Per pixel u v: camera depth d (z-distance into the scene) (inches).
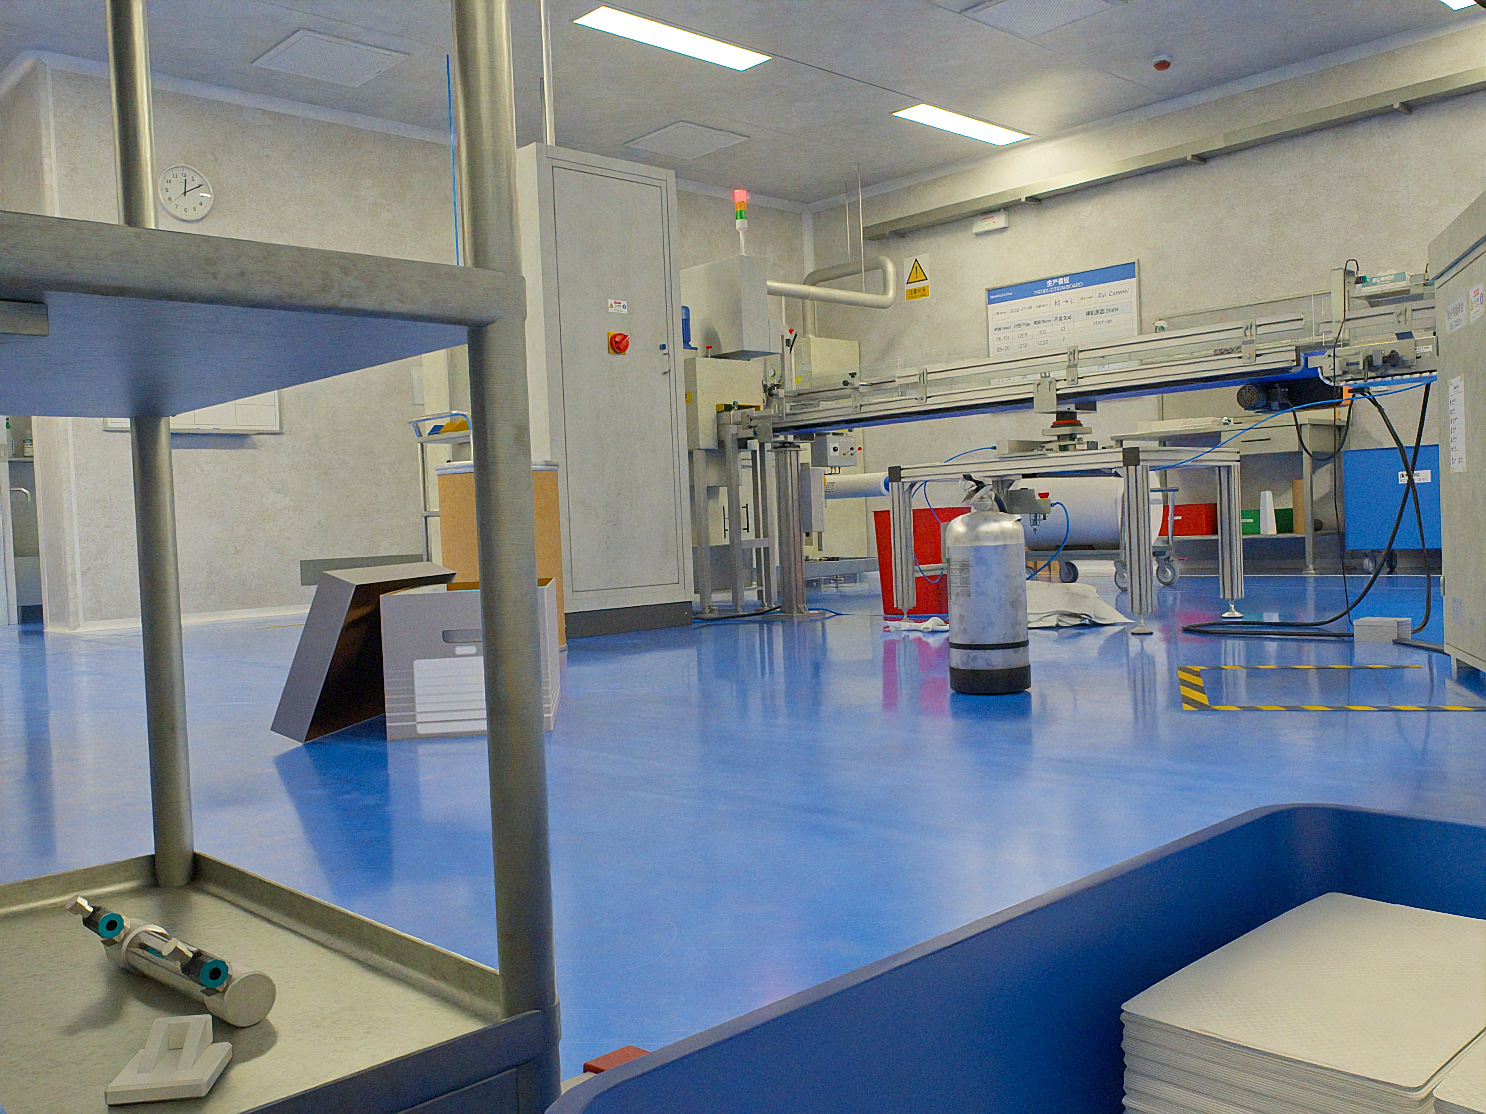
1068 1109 20.53
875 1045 17.59
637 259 203.79
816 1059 16.80
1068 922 20.95
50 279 16.95
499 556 21.78
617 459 200.71
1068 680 122.02
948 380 200.41
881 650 157.06
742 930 51.28
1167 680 119.02
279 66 270.45
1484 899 24.19
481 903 56.62
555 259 192.97
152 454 33.80
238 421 286.38
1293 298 301.60
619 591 200.76
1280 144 303.55
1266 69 301.45
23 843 72.36
